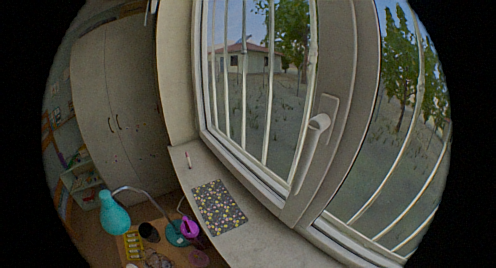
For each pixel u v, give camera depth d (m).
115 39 0.491
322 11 0.109
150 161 1.120
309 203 0.243
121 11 0.403
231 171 0.507
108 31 0.395
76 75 0.307
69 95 0.428
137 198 1.101
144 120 0.965
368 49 0.098
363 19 0.079
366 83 0.120
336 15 0.098
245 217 0.374
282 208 0.319
